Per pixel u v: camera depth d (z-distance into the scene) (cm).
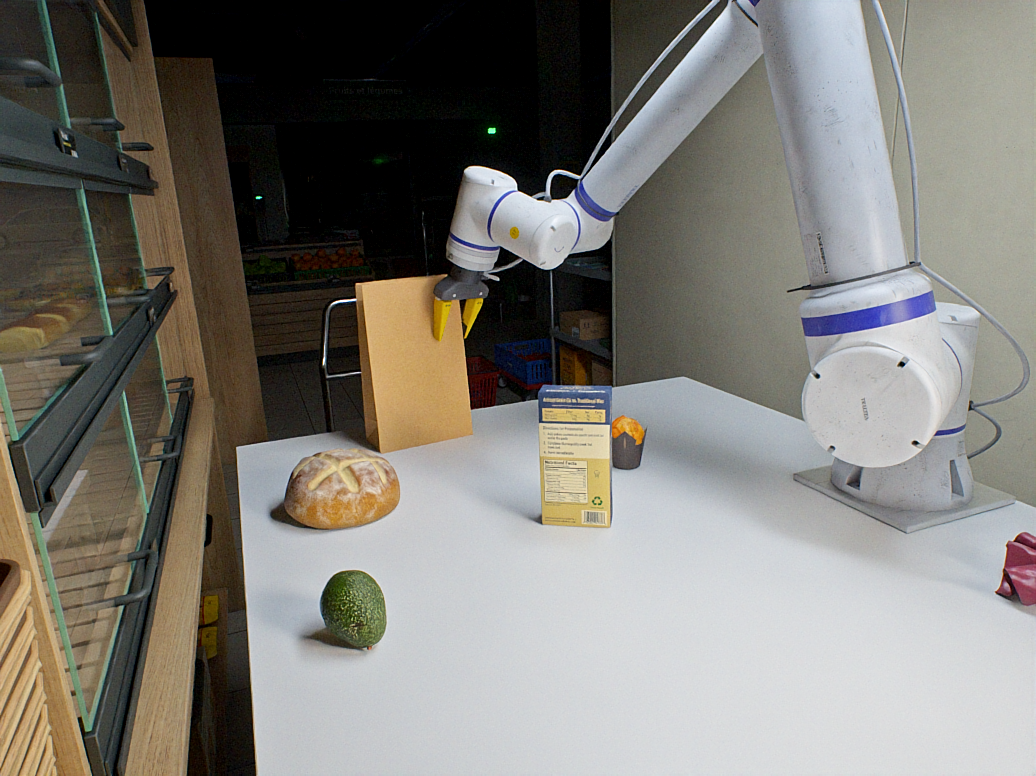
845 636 78.5
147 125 194.2
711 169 229.2
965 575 89.3
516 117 1183.5
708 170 230.7
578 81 637.6
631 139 118.4
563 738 65.8
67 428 74.6
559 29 620.2
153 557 95.3
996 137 143.6
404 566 97.6
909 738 64.0
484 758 63.9
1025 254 141.5
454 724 68.1
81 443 73.8
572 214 126.4
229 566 232.0
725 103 218.5
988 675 71.5
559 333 373.7
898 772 60.4
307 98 1062.4
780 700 69.3
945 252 157.4
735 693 70.6
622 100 273.5
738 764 62.0
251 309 566.5
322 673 76.3
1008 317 146.4
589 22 734.8
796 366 205.7
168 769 74.4
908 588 87.1
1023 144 139.0
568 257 675.7
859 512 107.3
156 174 197.8
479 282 137.2
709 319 241.3
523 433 148.9
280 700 72.5
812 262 91.5
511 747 65.0
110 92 146.4
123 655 84.1
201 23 667.9
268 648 81.0
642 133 116.8
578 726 67.2
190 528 129.8
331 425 262.2
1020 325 144.4
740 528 104.0
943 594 85.5
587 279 1051.2
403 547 102.9
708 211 233.6
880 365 85.6
